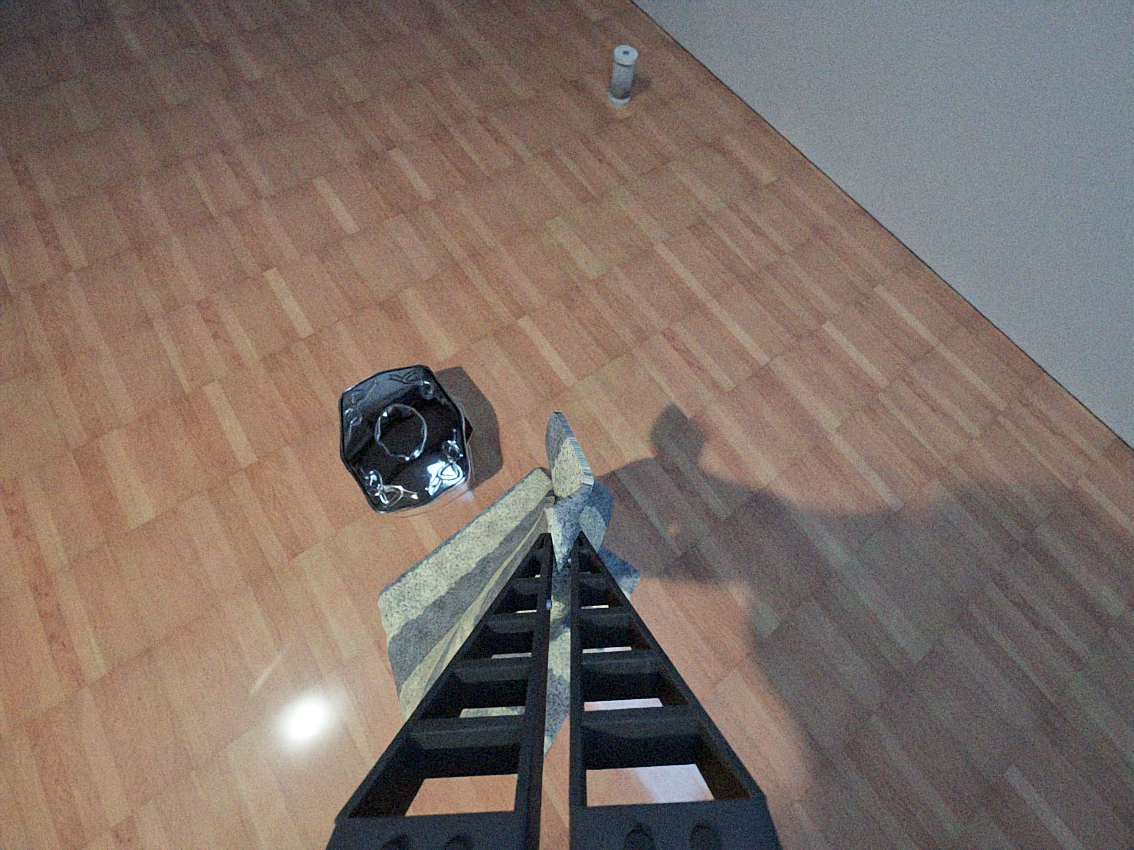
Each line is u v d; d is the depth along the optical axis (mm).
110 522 283
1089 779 281
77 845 228
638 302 381
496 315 364
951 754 279
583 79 479
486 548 290
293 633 270
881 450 351
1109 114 289
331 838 72
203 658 262
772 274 406
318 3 485
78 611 265
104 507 286
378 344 345
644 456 332
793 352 377
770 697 281
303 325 345
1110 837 271
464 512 305
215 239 366
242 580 278
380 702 262
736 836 68
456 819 73
